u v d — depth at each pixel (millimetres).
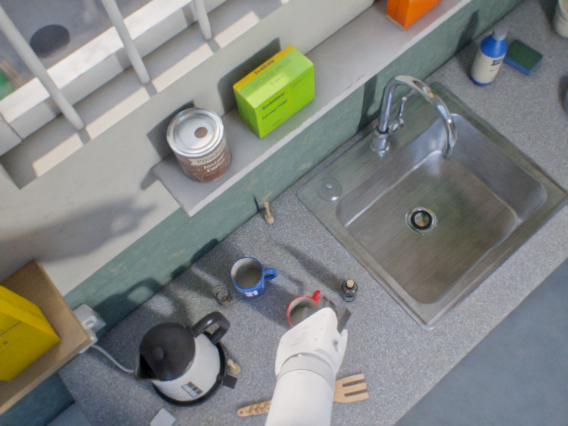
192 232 1320
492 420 2089
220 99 1012
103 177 945
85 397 1332
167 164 1017
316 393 680
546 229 1420
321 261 1427
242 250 1453
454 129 1200
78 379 1350
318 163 1540
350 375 1312
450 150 1253
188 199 986
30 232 919
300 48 1070
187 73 900
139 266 1262
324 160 1541
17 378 892
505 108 1568
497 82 1604
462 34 1577
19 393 885
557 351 2171
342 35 1106
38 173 842
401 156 1568
